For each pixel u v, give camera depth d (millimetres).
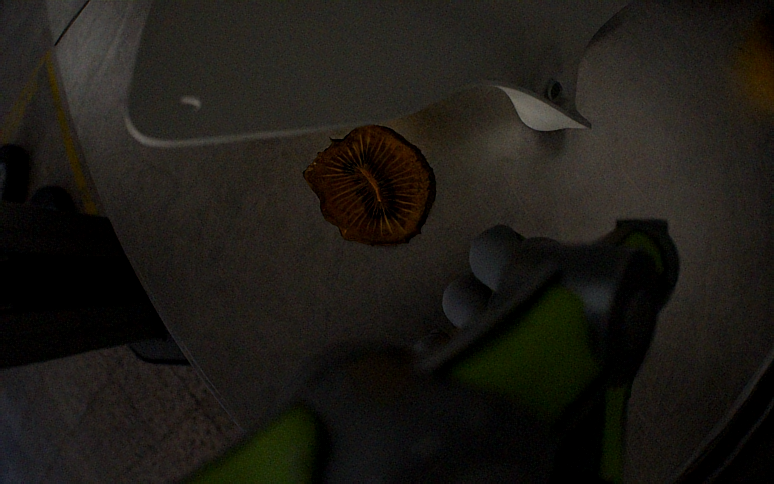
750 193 109
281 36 68
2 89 1324
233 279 137
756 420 255
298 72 68
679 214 115
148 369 983
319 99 68
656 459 109
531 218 124
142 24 158
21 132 1210
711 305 110
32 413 1101
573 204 122
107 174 152
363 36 81
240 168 140
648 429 111
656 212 117
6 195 1044
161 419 969
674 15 118
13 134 1229
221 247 139
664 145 117
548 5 107
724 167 112
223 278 138
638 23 121
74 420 1041
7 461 1169
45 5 1318
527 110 105
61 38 175
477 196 127
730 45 112
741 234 109
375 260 130
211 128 52
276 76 65
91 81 161
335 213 129
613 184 120
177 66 51
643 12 120
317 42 74
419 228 126
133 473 983
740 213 110
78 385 1039
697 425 107
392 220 127
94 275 541
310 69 70
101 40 164
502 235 85
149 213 146
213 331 138
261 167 138
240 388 135
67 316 455
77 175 1085
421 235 129
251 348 135
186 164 144
